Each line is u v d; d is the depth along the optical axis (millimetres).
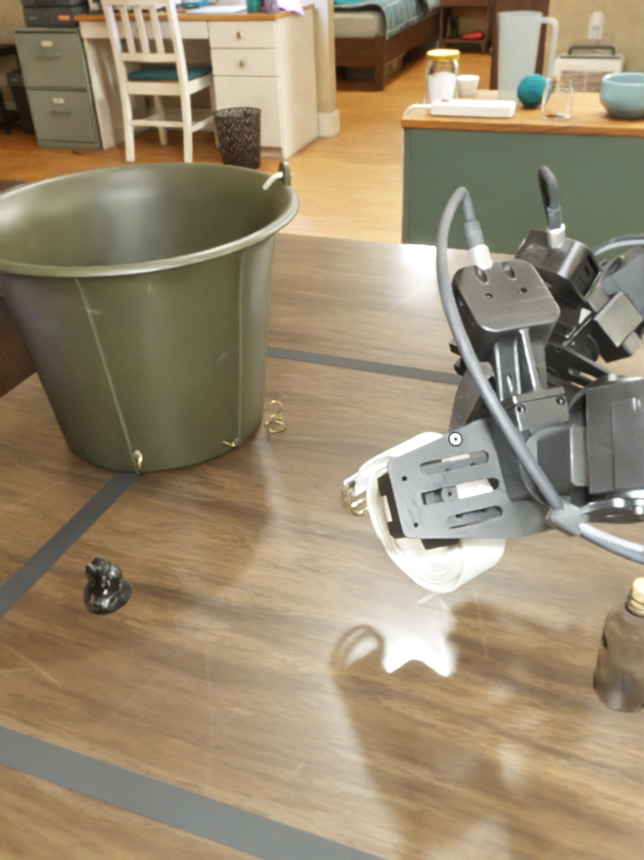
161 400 757
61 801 518
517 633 619
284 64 4470
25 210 841
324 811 504
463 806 503
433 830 491
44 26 4828
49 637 636
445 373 961
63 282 673
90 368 733
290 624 637
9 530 750
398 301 1140
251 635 629
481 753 534
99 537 736
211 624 640
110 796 519
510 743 539
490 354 419
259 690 584
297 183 4273
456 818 497
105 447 799
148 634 634
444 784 516
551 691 573
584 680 579
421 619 635
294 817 502
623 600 643
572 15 4293
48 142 5174
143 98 5354
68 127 5058
